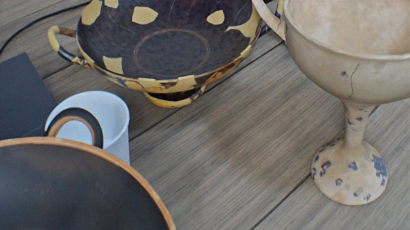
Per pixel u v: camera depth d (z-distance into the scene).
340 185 0.465
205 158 0.516
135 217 0.339
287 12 0.408
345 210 0.455
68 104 0.497
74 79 0.629
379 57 0.347
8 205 0.357
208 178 0.492
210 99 0.600
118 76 0.484
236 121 0.566
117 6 0.645
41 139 0.374
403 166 0.501
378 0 0.489
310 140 0.539
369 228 0.436
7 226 0.348
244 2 0.639
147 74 0.560
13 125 0.508
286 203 0.464
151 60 0.589
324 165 0.486
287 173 0.498
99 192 0.360
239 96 0.605
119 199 0.352
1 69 0.564
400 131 0.547
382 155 0.516
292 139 0.541
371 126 0.556
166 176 0.493
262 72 0.647
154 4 0.670
